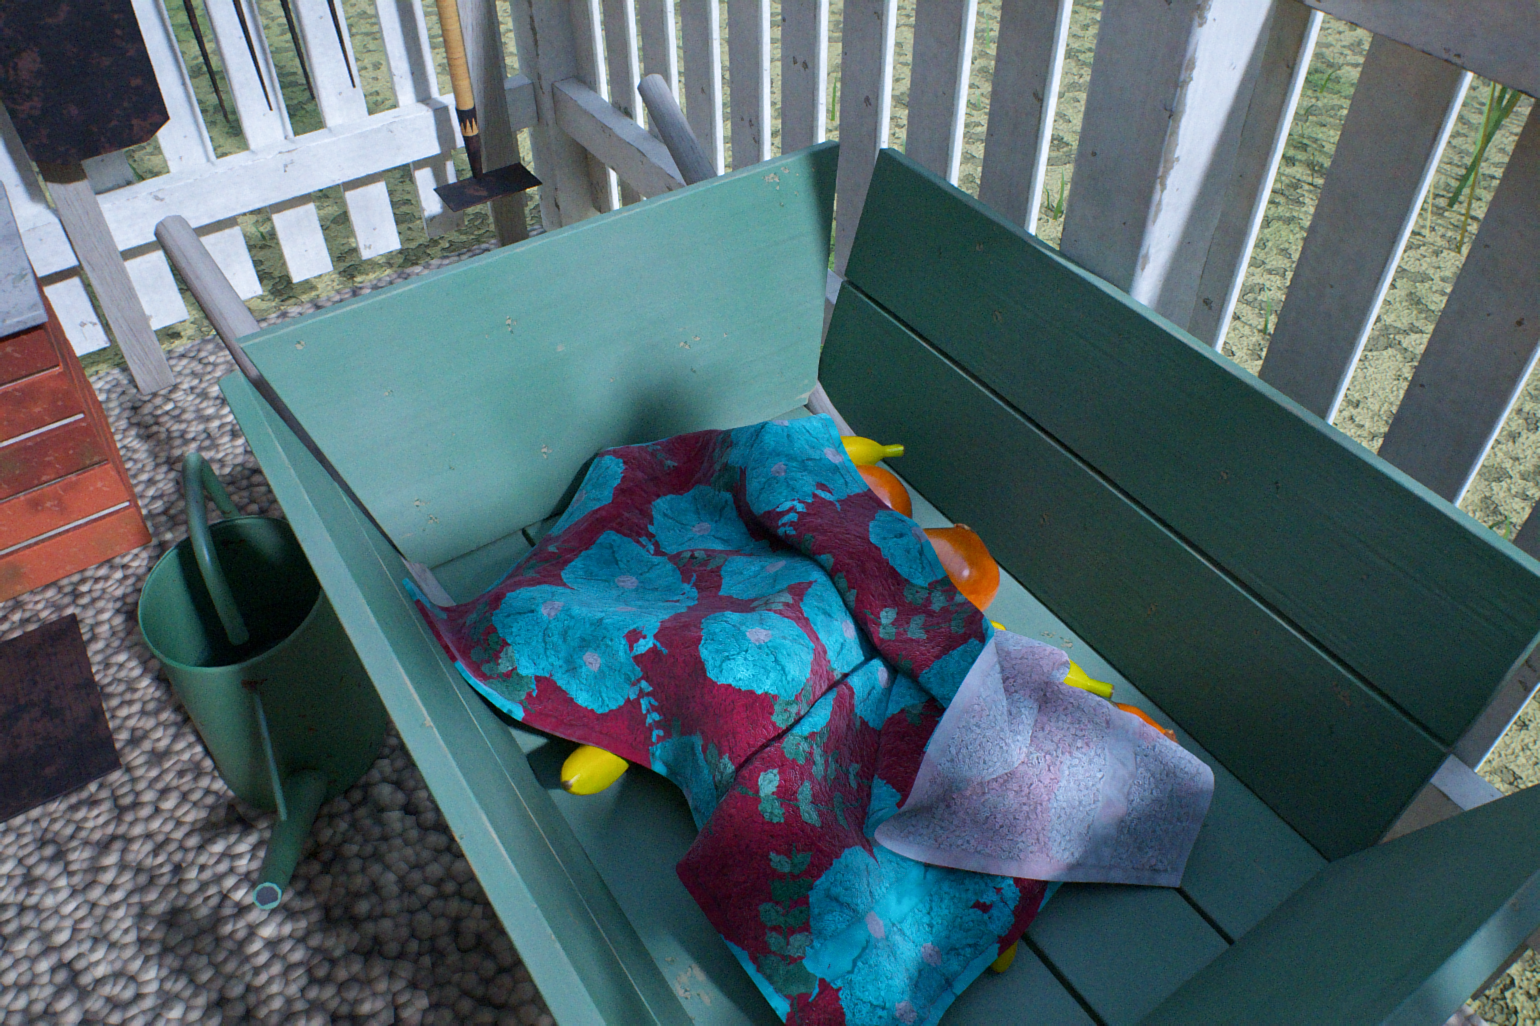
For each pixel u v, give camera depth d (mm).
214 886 1102
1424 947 504
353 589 604
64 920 1074
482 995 1027
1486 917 492
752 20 1286
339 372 823
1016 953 698
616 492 899
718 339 990
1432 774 679
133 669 1294
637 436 984
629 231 905
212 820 1154
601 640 750
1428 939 510
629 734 754
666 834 759
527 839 568
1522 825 572
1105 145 768
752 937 639
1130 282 800
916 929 669
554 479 956
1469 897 526
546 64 1711
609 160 1667
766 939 635
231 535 1150
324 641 1080
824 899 637
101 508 1374
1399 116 711
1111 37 726
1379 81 713
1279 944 637
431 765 528
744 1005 677
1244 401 730
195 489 1017
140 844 1134
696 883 656
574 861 668
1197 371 753
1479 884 534
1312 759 734
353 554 672
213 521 1466
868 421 1025
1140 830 710
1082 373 829
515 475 934
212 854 1127
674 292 949
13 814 1151
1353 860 703
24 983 1028
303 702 1078
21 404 1245
